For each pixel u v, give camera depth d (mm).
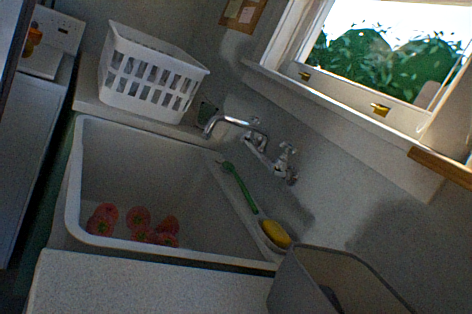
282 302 537
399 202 654
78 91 1231
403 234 629
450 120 600
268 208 989
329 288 609
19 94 1175
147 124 1238
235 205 978
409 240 617
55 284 447
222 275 602
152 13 1979
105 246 598
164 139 1233
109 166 1203
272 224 859
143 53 1169
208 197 1229
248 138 1076
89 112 1164
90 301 445
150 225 1237
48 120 1235
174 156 1266
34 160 1275
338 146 811
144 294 492
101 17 1912
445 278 550
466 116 579
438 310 546
